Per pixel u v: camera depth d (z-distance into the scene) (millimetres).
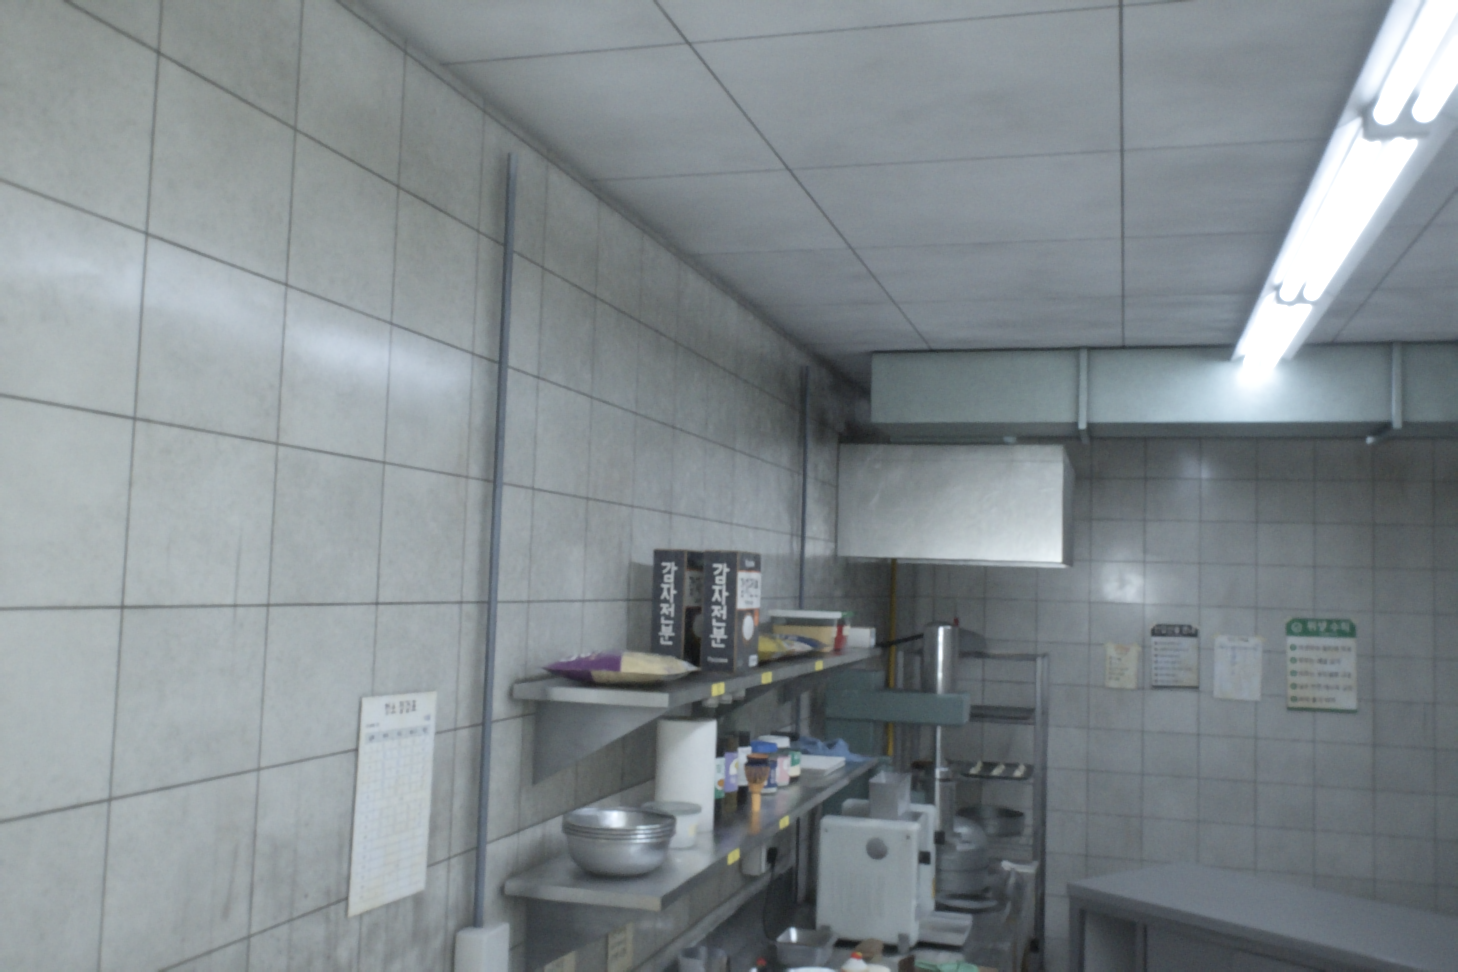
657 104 2182
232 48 1569
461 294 2115
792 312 3827
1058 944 6350
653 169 2530
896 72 2013
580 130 2321
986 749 6514
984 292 3489
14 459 1268
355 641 1834
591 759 2652
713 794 2788
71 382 1336
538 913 2340
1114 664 6378
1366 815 6026
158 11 1449
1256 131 2218
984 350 4339
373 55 1862
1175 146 2305
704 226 2926
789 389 4172
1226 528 6287
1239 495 6283
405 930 1970
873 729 4401
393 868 1929
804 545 4278
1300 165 2385
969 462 4755
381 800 1896
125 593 1411
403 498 1951
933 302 3632
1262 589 6222
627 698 2224
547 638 2443
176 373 1483
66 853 1336
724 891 3548
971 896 4579
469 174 2136
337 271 1783
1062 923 6353
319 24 1737
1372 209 2510
